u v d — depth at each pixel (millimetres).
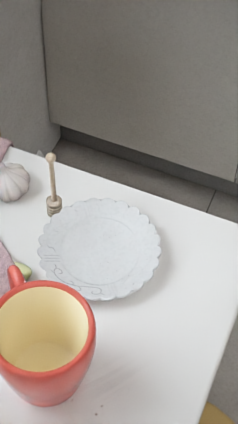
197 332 865
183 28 1523
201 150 1774
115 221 938
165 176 1980
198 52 1555
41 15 1659
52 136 1988
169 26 1534
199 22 1496
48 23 1661
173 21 1520
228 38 1498
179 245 937
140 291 896
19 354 829
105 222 938
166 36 1556
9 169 951
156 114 1742
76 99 1813
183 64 1595
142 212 966
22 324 805
